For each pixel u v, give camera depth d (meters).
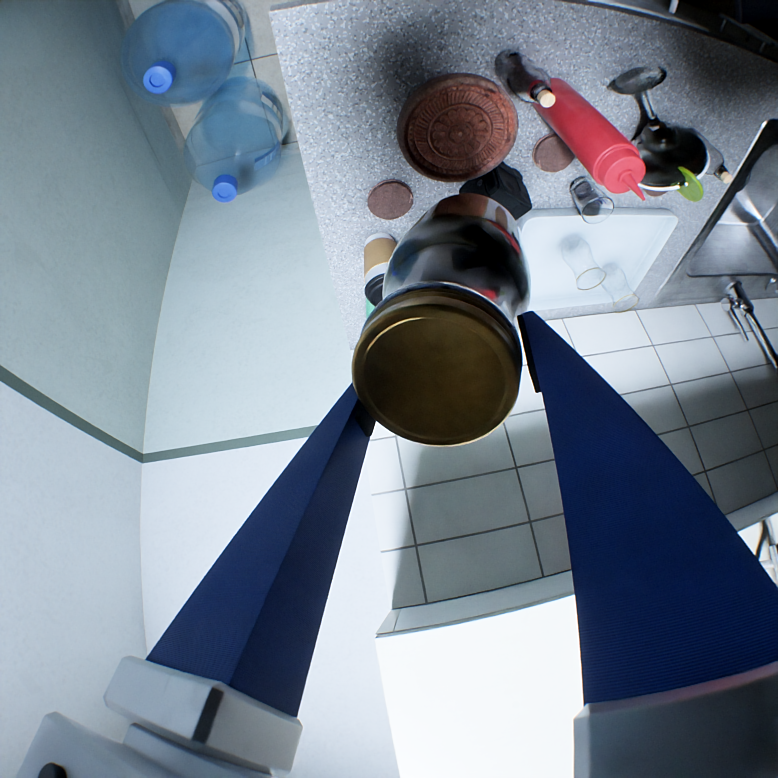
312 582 0.077
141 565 0.649
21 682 0.299
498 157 0.359
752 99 0.338
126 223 0.749
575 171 0.480
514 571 0.624
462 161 0.361
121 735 0.426
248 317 0.872
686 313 0.829
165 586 0.634
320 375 0.800
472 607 0.420
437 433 0.112
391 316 0.093
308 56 0.305
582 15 0.276
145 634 0.594
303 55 0.303
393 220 0.532
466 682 0.302
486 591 0.620
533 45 0.313
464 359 0.097
